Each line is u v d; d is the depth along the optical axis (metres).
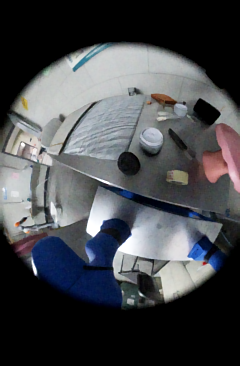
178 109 0.149
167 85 0.129
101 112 0.274
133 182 0.184
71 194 1.314
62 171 1.541
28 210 0.829
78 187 1.278
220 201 0.082
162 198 0.160
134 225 0.321
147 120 0.204
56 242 0.061
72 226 0.724
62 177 1.502
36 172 1.302
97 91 0.268
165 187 0.163
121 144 0.206
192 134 0.153
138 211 0.330
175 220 0.268
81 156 0.245
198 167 0.139
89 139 0.245
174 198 0.151
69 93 0.218
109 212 0.363
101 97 0.341
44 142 0.456
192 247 0.163
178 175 0.112
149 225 0.302
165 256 0.211
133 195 0.801
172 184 0.159
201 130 0.139
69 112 0.492
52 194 1.623
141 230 0.306
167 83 0.116
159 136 0.145
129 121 0.216
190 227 0.222
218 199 0.089
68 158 0.272
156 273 0.427
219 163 0.069
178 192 0.151
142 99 0.233
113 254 0.129
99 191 0.395
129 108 0.232
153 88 0.189
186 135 0.161
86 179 1.250
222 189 0.086
